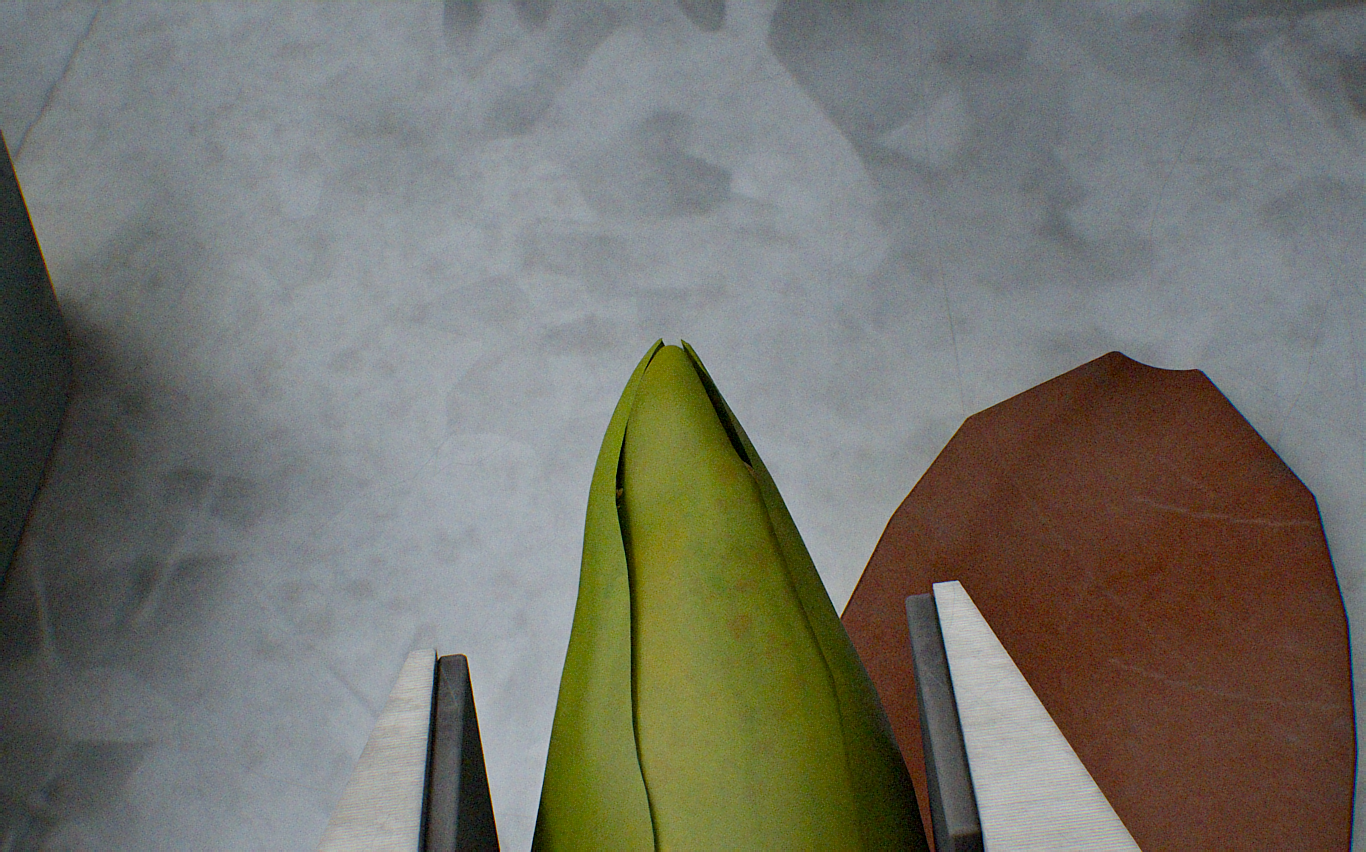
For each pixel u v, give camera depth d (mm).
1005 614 495
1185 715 489
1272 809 478
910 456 515
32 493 523
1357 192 525
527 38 554
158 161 553
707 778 239
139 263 545
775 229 534
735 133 542
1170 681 492
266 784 506
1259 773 481
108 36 564
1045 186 532
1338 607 485
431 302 536
